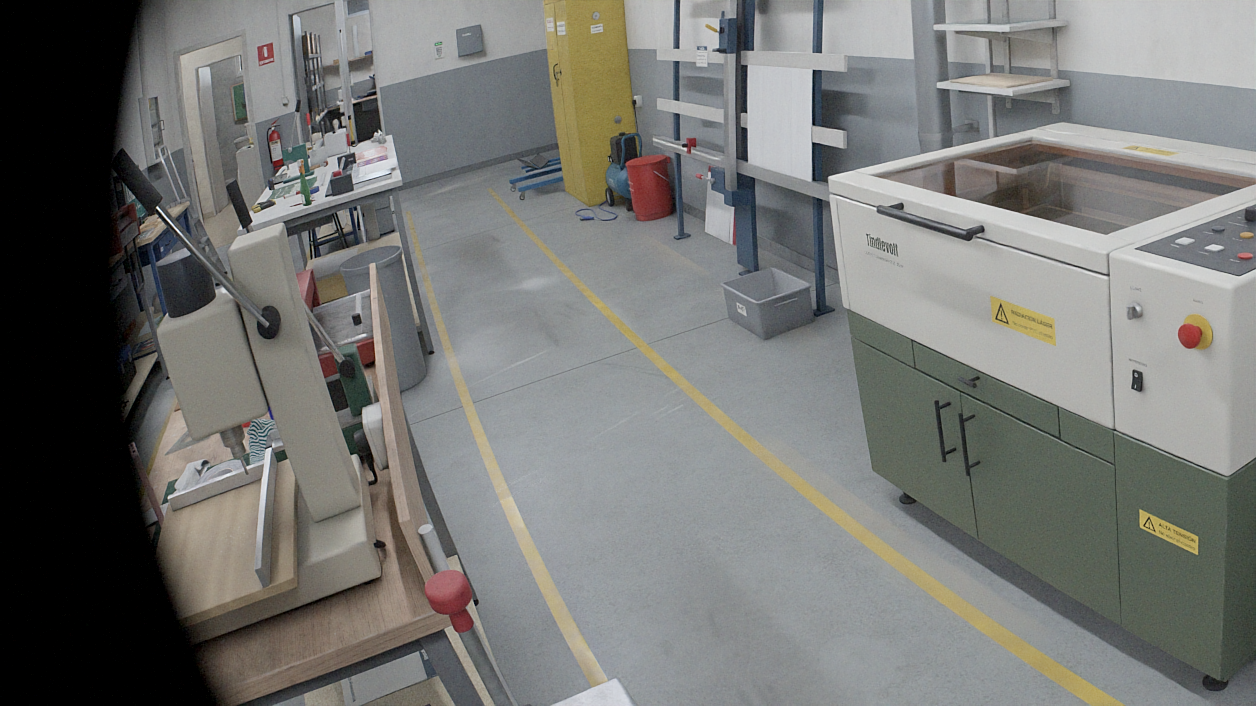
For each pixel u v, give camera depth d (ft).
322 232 17.331
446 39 24.663
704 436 9.815
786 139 13.289
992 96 10.777
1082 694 6.197
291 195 10.519
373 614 2.508
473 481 8.418
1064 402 6.166
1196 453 5.427
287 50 19.778
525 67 27.315
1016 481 6.828
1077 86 9.827
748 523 8.207
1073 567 6.628
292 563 2.244
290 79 20.103
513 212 20.325
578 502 8.287
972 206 6.584
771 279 13.773
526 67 27.346
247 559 2.168
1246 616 5.893
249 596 1.992
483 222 19.532
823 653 6.522
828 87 13.473
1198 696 6.149
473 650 1.415
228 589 1.963
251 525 2.379
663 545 7.735
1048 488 6.564
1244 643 5.972
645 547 7.672
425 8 23.746
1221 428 5.236
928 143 10.680
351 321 4.940
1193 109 8.838
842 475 9.134
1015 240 6.083
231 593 1.950
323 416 2.680
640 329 12.875
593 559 7.386
